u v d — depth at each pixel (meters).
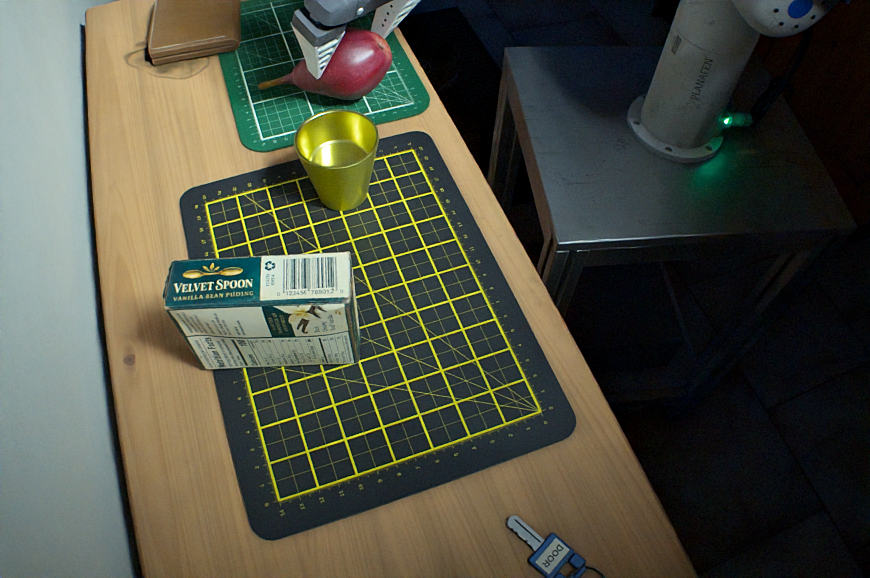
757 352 1.374
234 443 0.415
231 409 0.428
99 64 0.623
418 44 1.893
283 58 0.626
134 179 0.539
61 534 0.315
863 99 1.368
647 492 0.409
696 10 0.642
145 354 0.450
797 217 0.743
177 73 0.615
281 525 0.388
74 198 0.526
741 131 0.819
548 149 0.784
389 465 0.412
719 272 1.487
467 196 0.538
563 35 1.954
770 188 0.766
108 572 0.359
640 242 0.722
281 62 0.622
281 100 0.592
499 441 0.423
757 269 1.496
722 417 1.290
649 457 1.241
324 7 0.450
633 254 0.745
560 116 0.817
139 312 0.469
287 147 0.562
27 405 0.325
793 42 1.504
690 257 0.763
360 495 0.400
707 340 1.387
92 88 0.603
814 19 0.543
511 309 0.477
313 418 0.427
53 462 0.336
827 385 1.334
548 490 0.409
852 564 1.126
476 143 1.570
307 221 0.515
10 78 0.429
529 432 0.427
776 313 0.916
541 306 0.483
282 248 0.500
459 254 0.502
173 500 0.396
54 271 0.430
